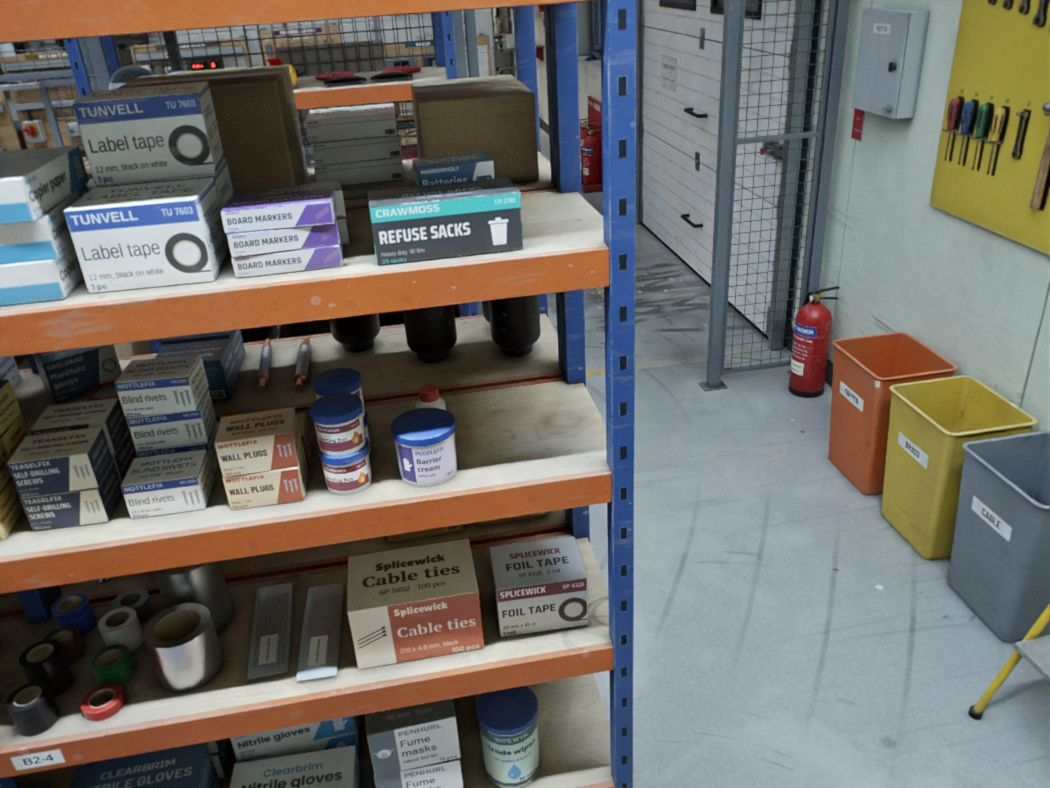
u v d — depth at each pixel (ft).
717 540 9.991
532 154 4.837
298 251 3.648
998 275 9.195
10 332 3.445
